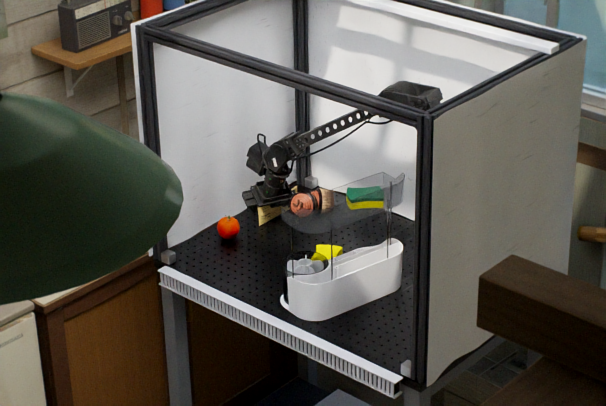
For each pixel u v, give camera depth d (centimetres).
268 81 364.1
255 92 361.8
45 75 384.8
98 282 359.6
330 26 359.4
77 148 111.0
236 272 341.0
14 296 102.1
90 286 357.8
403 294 329.9
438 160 271.1
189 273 341.0
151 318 383.2
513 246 308.9
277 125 372.5
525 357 413.4
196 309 397.2
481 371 407.1
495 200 294.8
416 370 296.0
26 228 104.5
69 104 394.7
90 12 370.2
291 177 385.6
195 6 330.8
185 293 339.0
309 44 367.5
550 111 301.2
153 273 377.0
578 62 304.9
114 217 108.4
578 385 91.0
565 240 326.5
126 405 386.4
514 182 299.8
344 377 453.9
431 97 314.9
